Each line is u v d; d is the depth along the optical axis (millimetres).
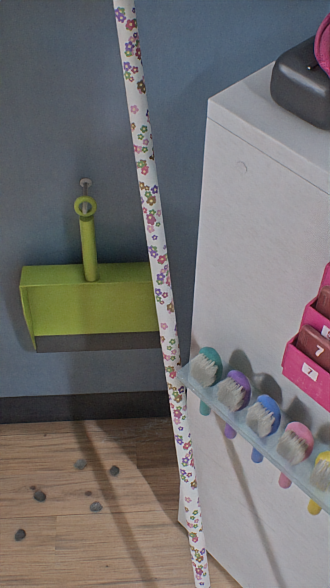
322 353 618
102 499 1494
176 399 939
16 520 1462
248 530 1146
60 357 1433
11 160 1043
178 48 920
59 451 1563
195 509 1006
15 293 1273
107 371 1482
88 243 1087
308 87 597
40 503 1486
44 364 1448
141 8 875
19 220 1136
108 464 1545
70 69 934
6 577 1388
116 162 1058
